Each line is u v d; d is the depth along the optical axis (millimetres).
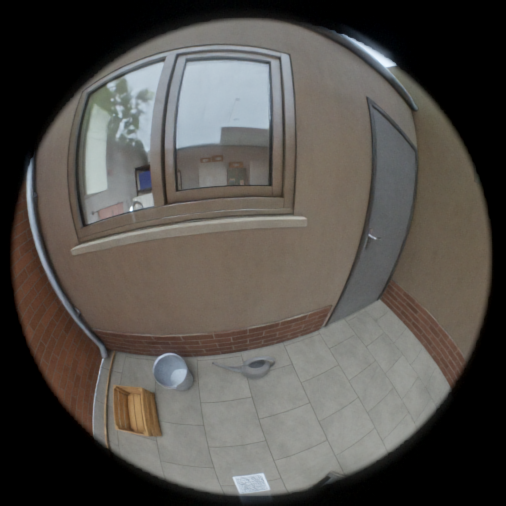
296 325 1127
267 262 762
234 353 1127
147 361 902
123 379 642
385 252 1063
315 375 885
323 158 557
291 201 645
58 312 363
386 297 1452
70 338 405
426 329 705
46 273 279
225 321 910
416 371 476
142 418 393
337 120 453
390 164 627
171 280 679
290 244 743
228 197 616
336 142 520
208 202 567
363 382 693
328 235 777
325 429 426
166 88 249
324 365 955
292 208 668
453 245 447
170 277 670
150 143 377
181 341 916
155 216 531
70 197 304
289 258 784
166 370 814
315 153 540
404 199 825
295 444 364
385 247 1025
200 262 674
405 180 726
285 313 1016
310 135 491
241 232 653
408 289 1101
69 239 382
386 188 720
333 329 1293
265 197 614
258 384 865
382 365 760
